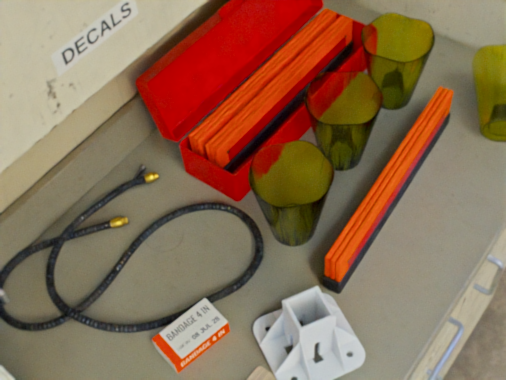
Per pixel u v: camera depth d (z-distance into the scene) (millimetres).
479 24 1380
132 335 1057
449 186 1193
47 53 559
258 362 1017
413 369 1001
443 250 1115
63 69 582
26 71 549
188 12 688
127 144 1268
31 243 1171
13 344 1060
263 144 1273
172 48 1284
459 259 1103
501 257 1567
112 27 608
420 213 1162
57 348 1051
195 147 1196
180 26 1273
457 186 1192
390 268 1101
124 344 1049
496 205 1162
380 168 1227
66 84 594
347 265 1053
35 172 1132
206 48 1232
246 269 1117
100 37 601
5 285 1127
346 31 1346
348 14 1495
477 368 1925
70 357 1041
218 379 1005
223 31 1252
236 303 1080
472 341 1976
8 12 508
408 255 1114
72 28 569
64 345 1054
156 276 1120
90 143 1184
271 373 1001
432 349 1238
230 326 1056
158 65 1146
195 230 1171
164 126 1175
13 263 1138
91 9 577
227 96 1363
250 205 1196
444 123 1248
